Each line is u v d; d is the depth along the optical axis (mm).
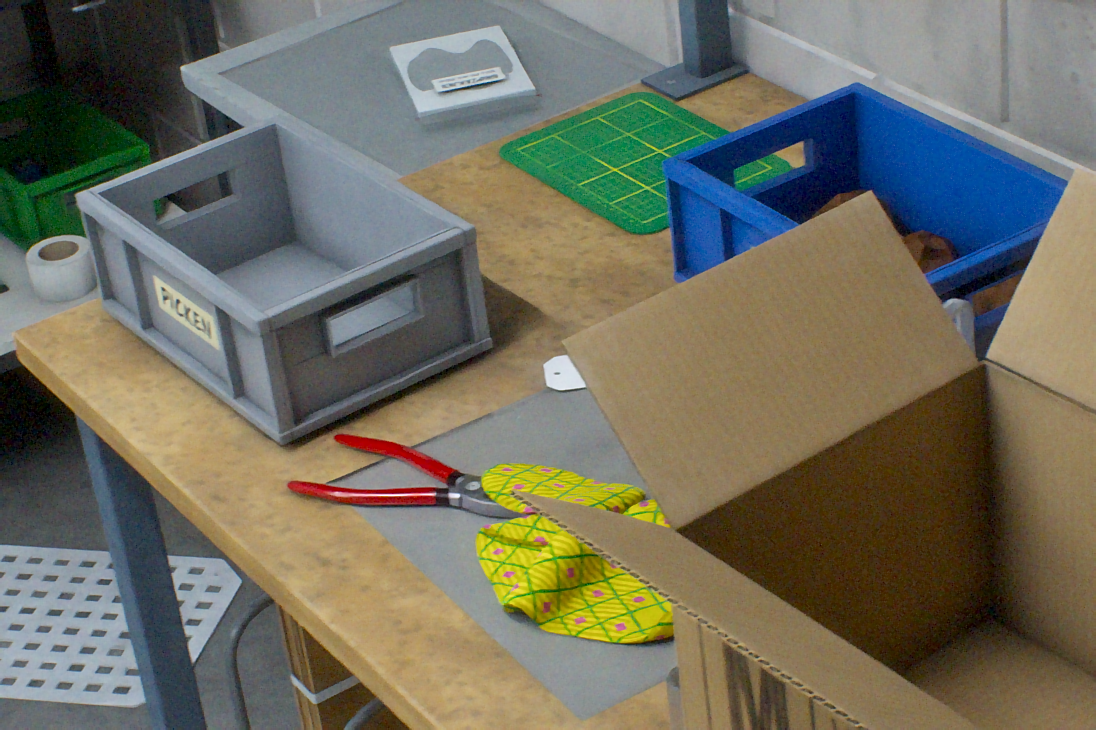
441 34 2694
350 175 2094
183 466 1949
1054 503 1570
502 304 2107
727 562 1492
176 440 1983
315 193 2165
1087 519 1550
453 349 2018
